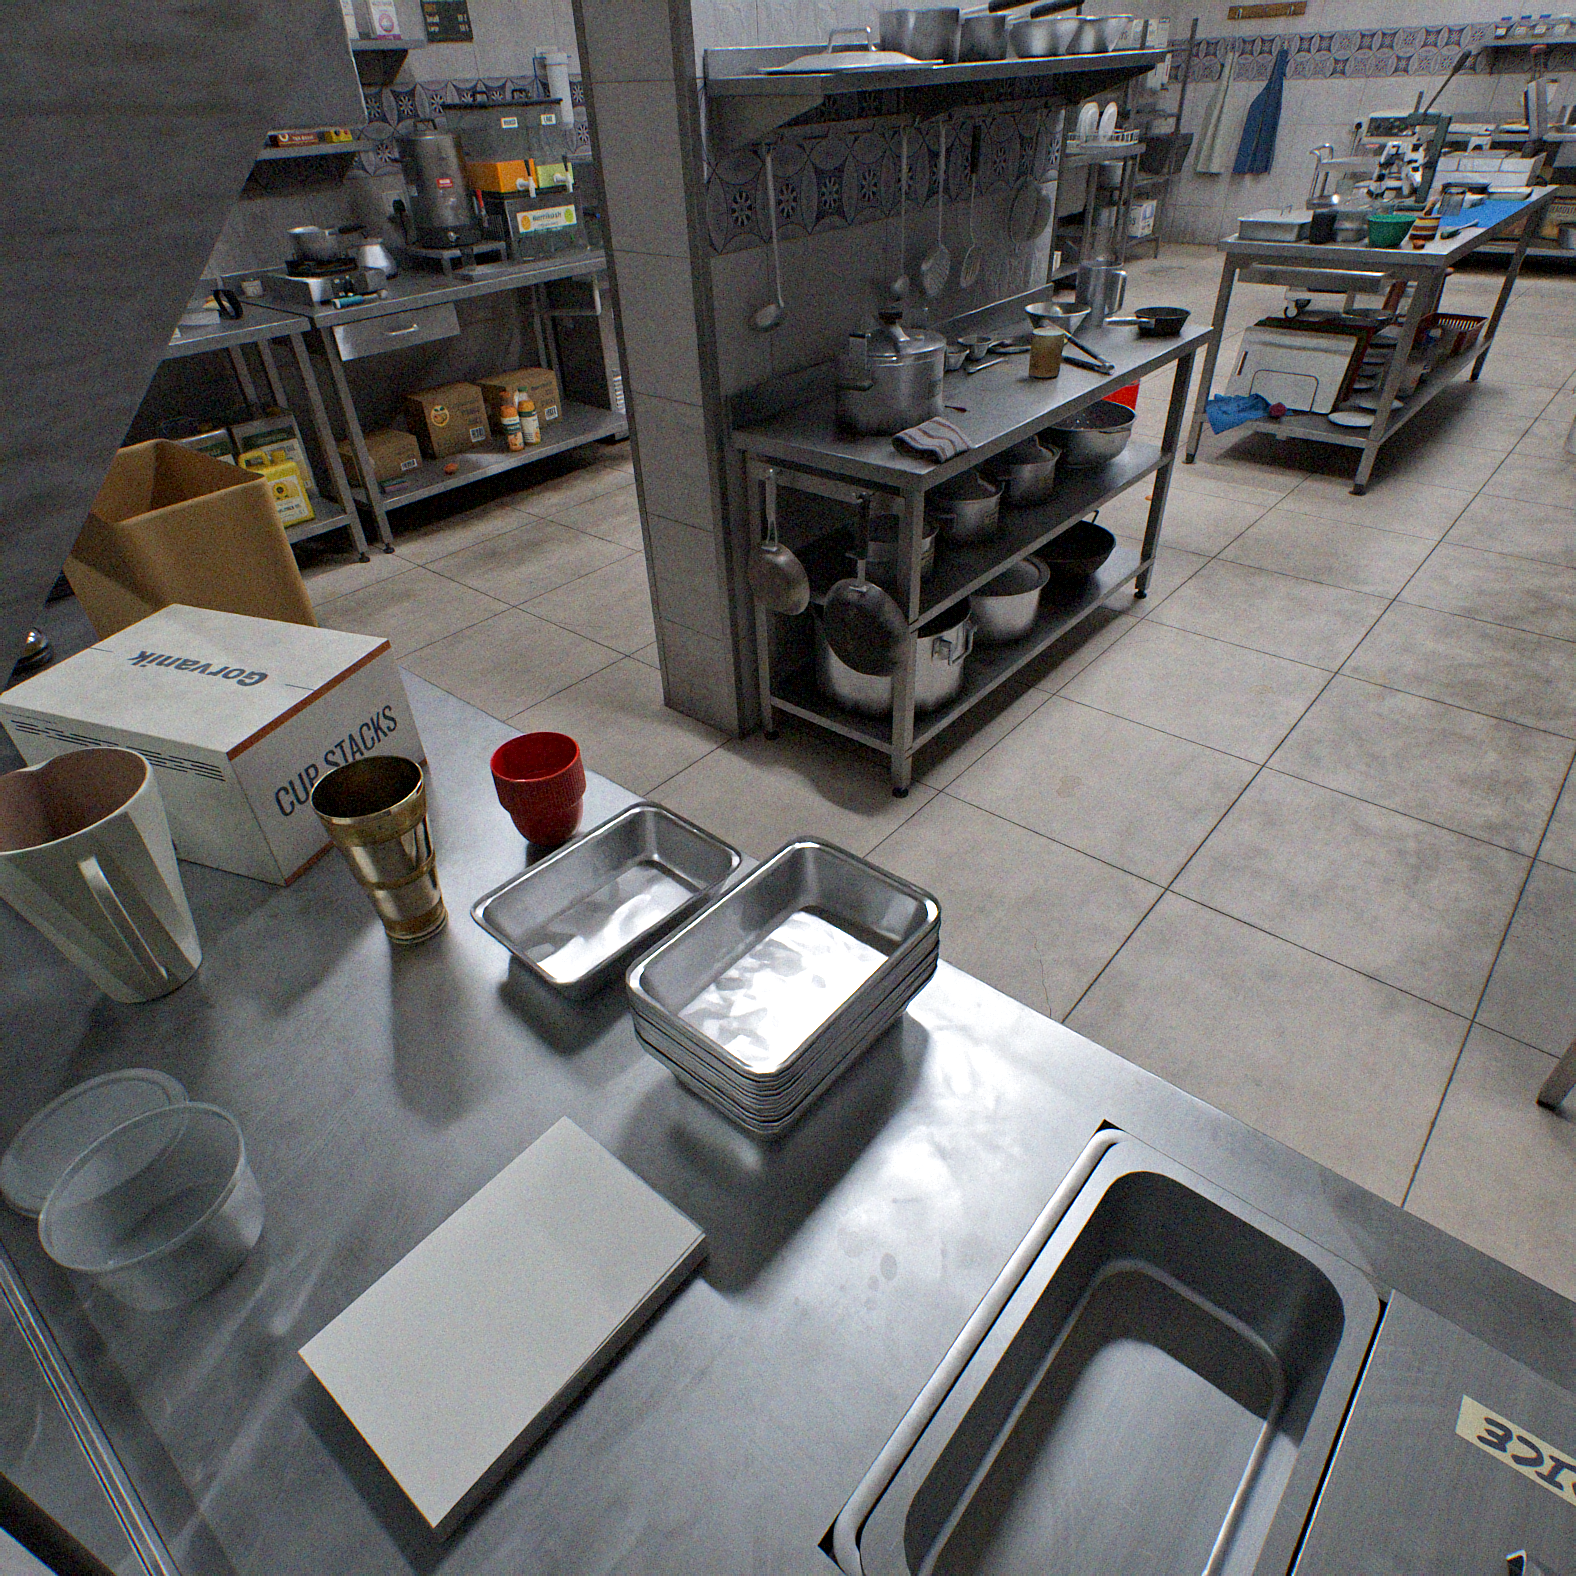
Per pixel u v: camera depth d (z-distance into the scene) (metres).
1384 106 7.748
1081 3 2.141
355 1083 0.766
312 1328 0.618
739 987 0.748
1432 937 2.056
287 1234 0.668
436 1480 0.530
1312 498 4.015
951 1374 0.581
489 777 1.092
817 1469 0.545
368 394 4.303
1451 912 2.112
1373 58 7.658
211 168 0.252
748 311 2.195
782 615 2.699
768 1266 0.637
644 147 1.998
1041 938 2.096
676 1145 0.711
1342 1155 1.666
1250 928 2.096
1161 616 3.247
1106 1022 1.910
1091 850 2.319
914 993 0.749
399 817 0.799
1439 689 2.822
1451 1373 0.568
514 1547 0.522
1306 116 8.088
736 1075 0.635
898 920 0.770
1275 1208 0.656
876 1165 0.692
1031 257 2.996
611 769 2.663
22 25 0.217
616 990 0.832
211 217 0.255
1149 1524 0.599
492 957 0.869
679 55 1.843
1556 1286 1.483
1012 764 2.609
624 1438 0.561
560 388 4.881
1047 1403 0.654
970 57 2.246
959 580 2.375
